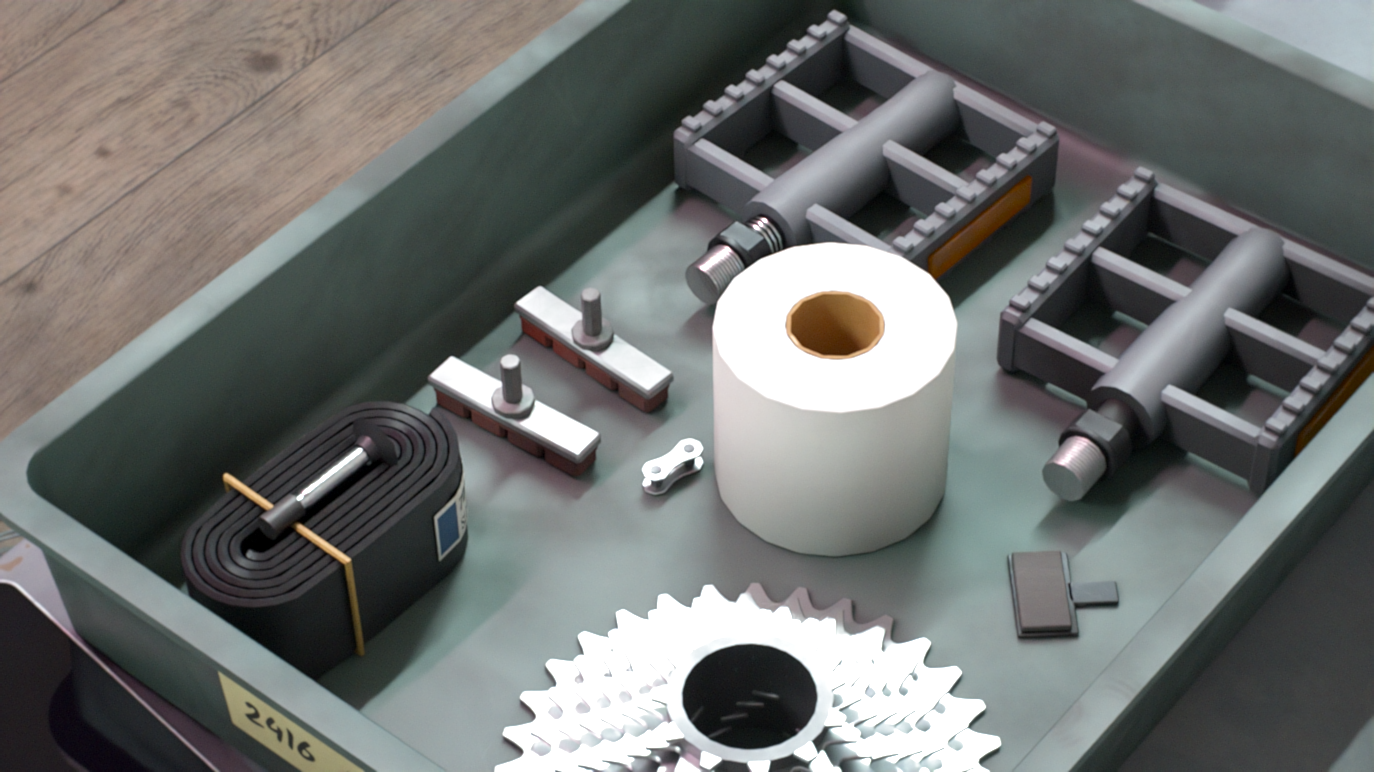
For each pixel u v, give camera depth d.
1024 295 0.878
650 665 0.791
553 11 2.556
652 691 0.760
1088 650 0.814
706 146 0.932
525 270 0.925
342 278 0.863
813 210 0.910
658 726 0.765
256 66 2.509
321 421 0.878
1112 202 0.907
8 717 0.794
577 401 0.884
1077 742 0.715
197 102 2.477
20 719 0.793
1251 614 0.817
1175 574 0.833
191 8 2.567
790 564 0.837
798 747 0.747
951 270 0.917
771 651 0.772
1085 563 0.836
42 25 2.553
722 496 0.853
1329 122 0.894
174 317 0.824
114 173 2.415
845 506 0.824
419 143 0.875
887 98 0.981
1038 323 0.873
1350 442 0.784
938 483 0.844
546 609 0.827
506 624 0.823
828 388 0.803
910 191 0.931
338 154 2.427
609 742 0.773
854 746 0.759
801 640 0.790
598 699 0.789
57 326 2.288
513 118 0.898
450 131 0.879
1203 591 0.748
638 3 0.926
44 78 2.502
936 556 0.839
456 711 0.802
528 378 0.891
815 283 0.832
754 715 0.793
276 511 0.794
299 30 2.543
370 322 0.883
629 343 0.901
